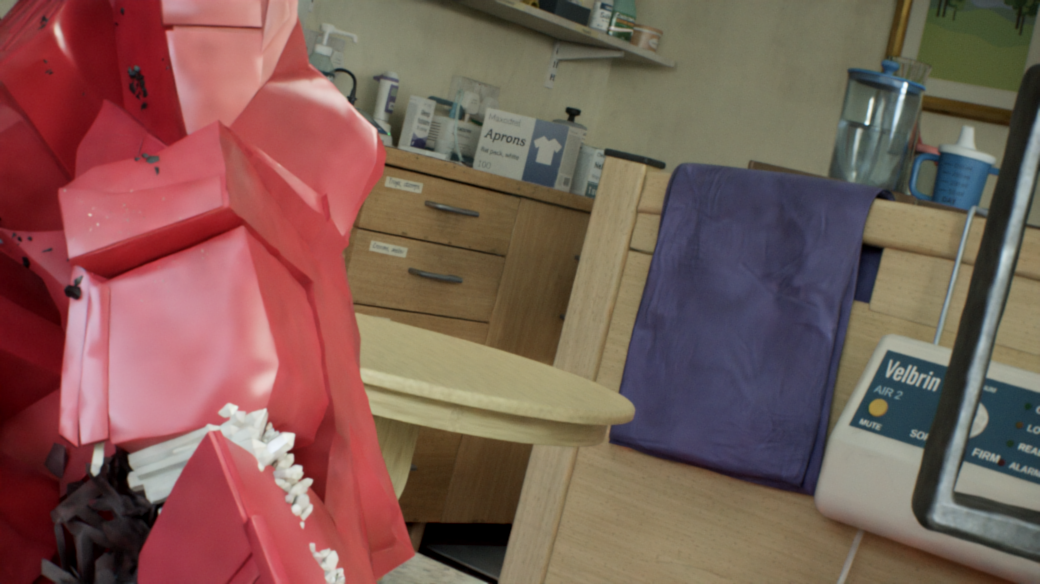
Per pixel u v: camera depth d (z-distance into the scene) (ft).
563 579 6.216
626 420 1.254
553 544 6.257
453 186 11.462
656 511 5.996
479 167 12.561
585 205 12.464
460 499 12.325
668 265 5.914
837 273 5.514
